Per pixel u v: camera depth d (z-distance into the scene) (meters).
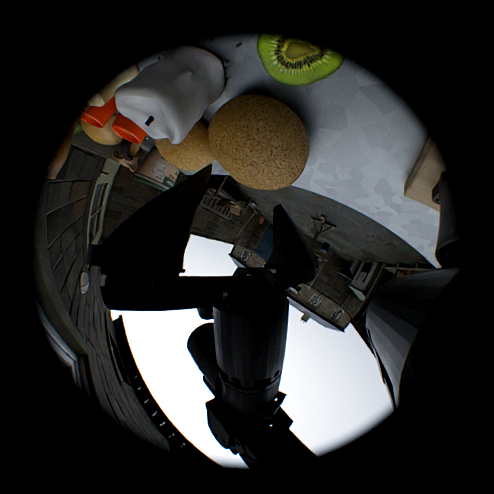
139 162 0.930
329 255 3.082
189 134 0.088
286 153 0.065
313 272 0.105
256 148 0.064
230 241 4.060
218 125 0.056
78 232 0.252
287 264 0.109
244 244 4.985
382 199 0.067
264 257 4.802
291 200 1.819
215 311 0.058
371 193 0.075
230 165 0.091
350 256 2.447
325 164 0.089
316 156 0.086
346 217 1.194
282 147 0.060
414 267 0.580
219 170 0.250
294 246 0.102
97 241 0.732
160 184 0.239
